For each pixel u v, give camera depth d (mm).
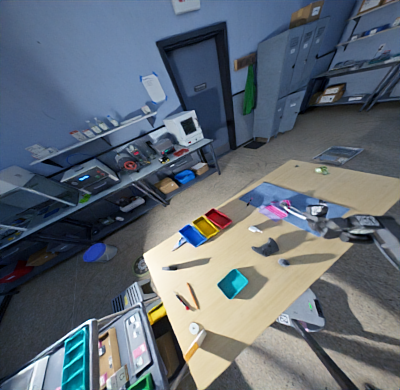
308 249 650
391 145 1834
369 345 772
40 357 563
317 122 2915
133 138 1744
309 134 2645
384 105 2646
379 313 843
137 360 683
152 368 658
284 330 902
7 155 1267
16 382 491
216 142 2746
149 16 1166
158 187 2103
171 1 1176
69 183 1313
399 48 2219
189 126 1880
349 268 1038
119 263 1678
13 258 1976
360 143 2039
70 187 1737
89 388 455
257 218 856
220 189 2180
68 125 1352
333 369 441
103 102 1377
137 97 1498
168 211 2145
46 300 1587
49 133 1318
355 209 725
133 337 765
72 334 587
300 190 921
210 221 945
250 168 2370
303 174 1023
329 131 2522
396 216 1203
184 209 2072
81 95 1263
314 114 3255
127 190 2241
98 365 499
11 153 1273
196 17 1324
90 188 1444
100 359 736
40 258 1780
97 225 1976
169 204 2268
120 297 1180
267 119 2462
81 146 1524
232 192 2046
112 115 1486
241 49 1739
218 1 1331
